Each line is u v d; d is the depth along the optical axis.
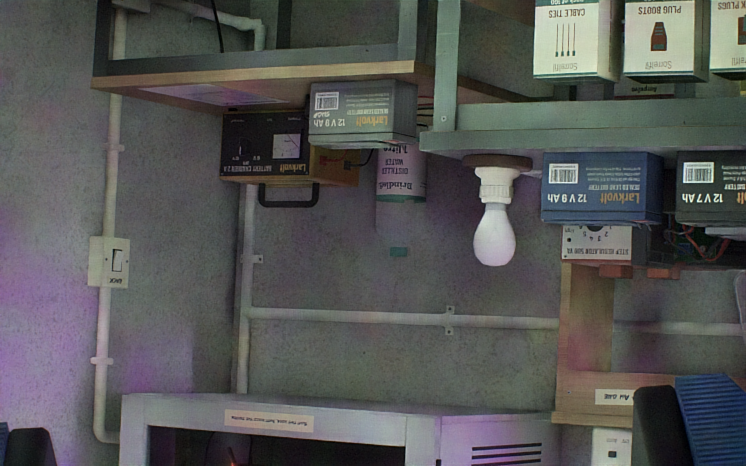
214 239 3.355
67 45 2.991
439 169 3.197
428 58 3.226
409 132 2.636
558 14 2.433
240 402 2.862
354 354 3.261
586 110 2.346
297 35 3.381
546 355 3.059
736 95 2.911
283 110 2.965
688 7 2.345
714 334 2.883
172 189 3.244
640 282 2.977
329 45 3.341
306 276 3.329
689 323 2.906
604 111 2.332
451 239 3.174
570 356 2.818
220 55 2.723
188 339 3.288
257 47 3.401
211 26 3.339
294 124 2.950
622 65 2.608
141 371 3.170
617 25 2.443
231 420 2.844
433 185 3.201
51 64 2.957
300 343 3.325
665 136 2.252
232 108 3.029
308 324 3.319
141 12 3.134
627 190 2.326
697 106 2.264
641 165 2.319
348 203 3.293
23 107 2.899
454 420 2.700
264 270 3.380
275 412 2.801
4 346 2.865
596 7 2.400
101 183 3.073
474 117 2.434
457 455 2.710
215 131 3.354
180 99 2.944
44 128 2.945
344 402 3.050
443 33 2.464
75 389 3.016
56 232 2.973
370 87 2.625
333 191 3.312
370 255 3.259
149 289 3.189
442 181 3.192
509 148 2.370
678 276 2.741
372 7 3.298
